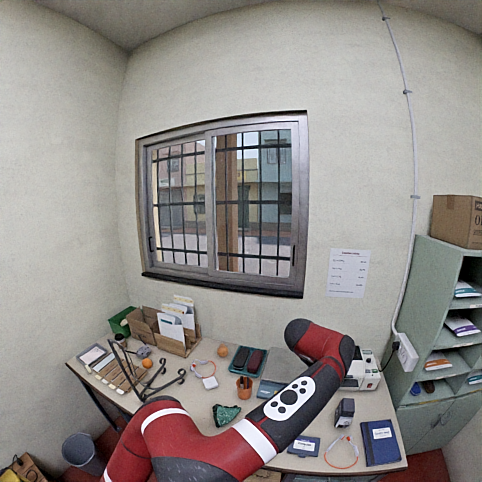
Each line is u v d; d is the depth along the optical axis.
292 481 0.491
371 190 0.809
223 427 0.611
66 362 0.784
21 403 0.427
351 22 0.589
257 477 0.649
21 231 0.618
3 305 0.496
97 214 1.117
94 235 1.106
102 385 0.717
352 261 0.898
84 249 1.033
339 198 0.863
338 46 0.665
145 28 0.791
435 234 0.652
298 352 0.477
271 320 1.095
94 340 1.061
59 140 0.751
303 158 0.898
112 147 1.149
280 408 0.255
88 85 0.807
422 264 0.687
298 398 0.270
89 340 1.020
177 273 1.253
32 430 0.406
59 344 0.794
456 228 0.510
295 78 0.783
